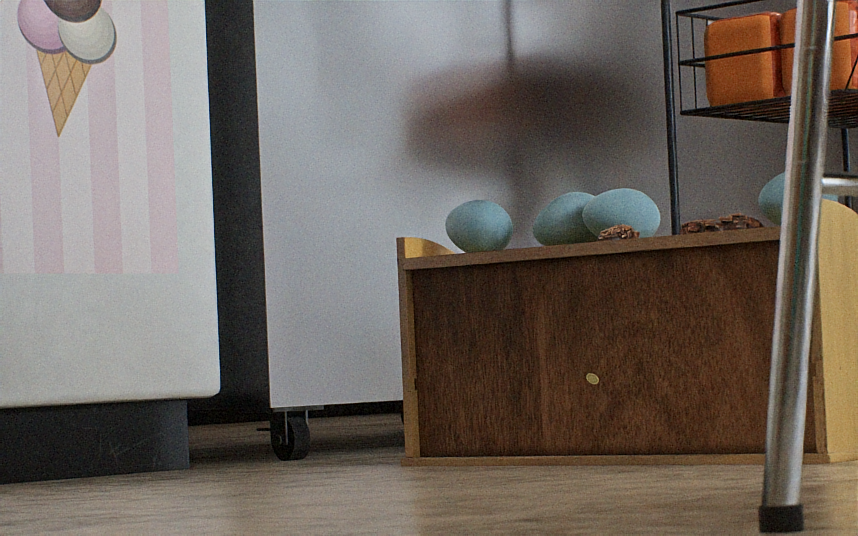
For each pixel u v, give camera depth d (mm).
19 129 2348
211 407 2645
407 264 2349
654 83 3125
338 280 2662
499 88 2888
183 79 2515
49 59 2381
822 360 2032
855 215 2088
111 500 1932
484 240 2328
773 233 2064
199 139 2527
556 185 2964
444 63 2816
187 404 2674
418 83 2780
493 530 1387
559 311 2235
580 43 3011
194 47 2529
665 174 3132
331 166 2664
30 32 2365
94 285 2410
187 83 2519
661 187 3124
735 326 2103
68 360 2380
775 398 1275
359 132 2702
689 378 2137
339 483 2054
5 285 2327
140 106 2467
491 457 2274
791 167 1273
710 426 2122
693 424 2134
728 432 2109
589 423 2213
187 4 2524
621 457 2170
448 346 2328
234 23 2609
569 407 2228
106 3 2440
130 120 2456
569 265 2227
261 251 2583
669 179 2913
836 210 2063
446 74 2818
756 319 2088
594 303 2207
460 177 2827
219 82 2628
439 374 2336
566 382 2230
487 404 2295
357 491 1904
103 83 2432
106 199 2427
